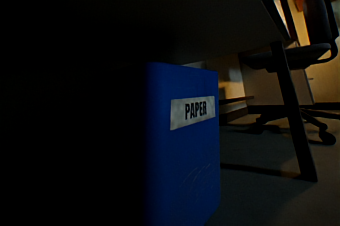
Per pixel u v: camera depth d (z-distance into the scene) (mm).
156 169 226
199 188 287
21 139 387
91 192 410
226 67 1478
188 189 265
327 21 775
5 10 257
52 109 445
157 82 253
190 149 285
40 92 434
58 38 382
